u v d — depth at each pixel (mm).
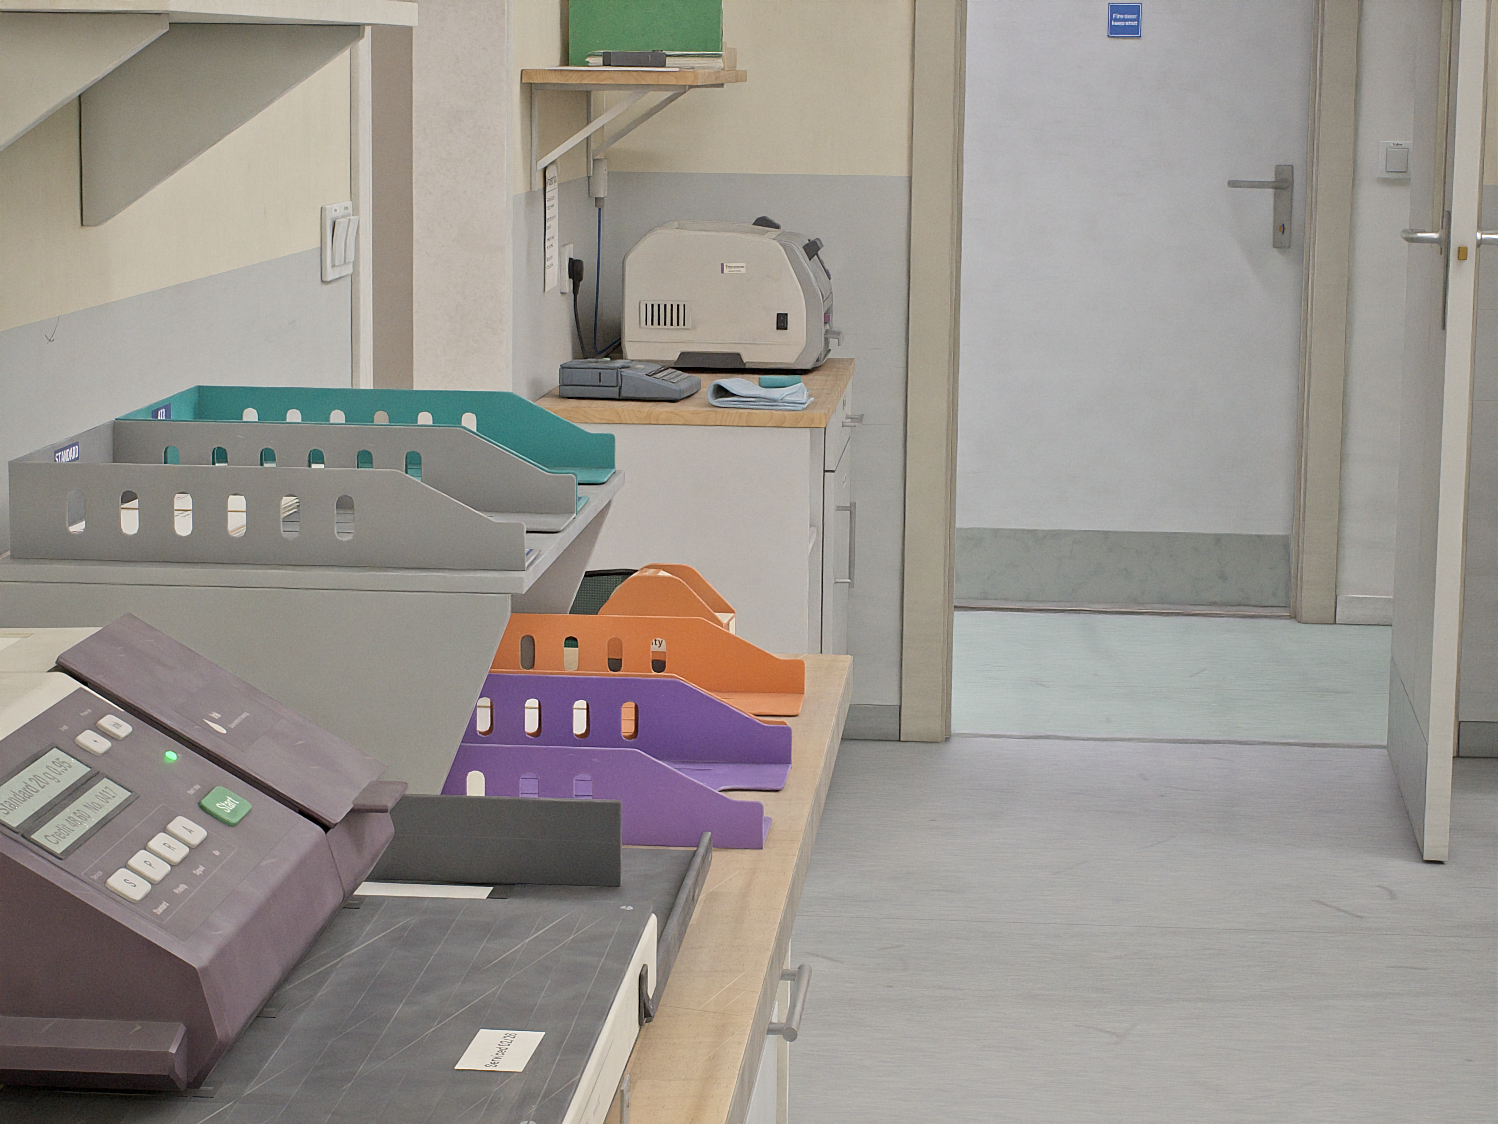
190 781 1564
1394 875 5450
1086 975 4829
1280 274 7878
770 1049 2396
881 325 6371
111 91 2761
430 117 5043
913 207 6316
